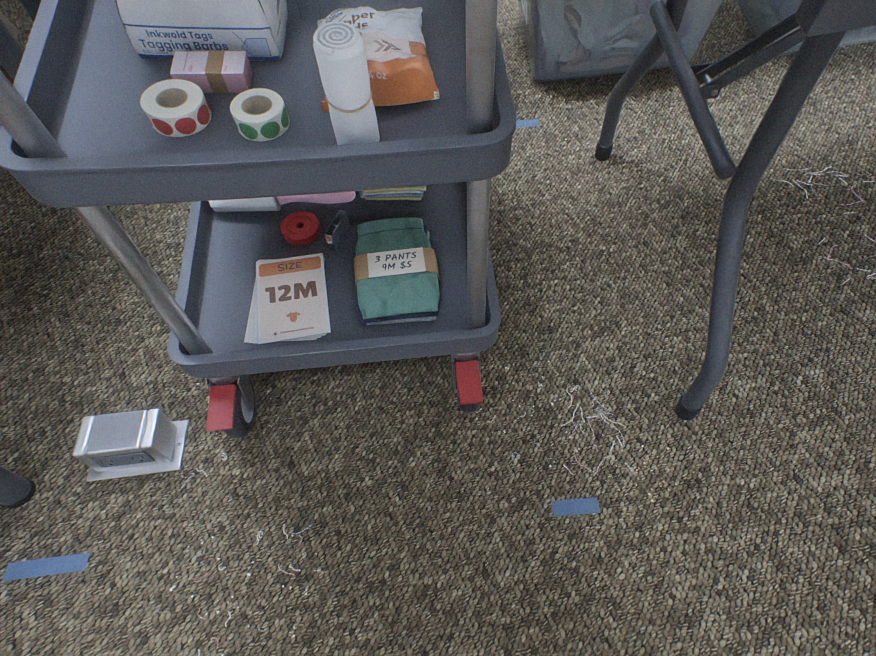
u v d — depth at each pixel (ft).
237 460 3.118
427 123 2.095
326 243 3.253
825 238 3.779
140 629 2.742
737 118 4.355
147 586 2.828
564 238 3.844
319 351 2.761
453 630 2.690
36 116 1.830
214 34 2.198
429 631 2.690
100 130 2.087
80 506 3.027
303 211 3.302
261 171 1.889
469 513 2.945
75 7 2.342
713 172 4.099
